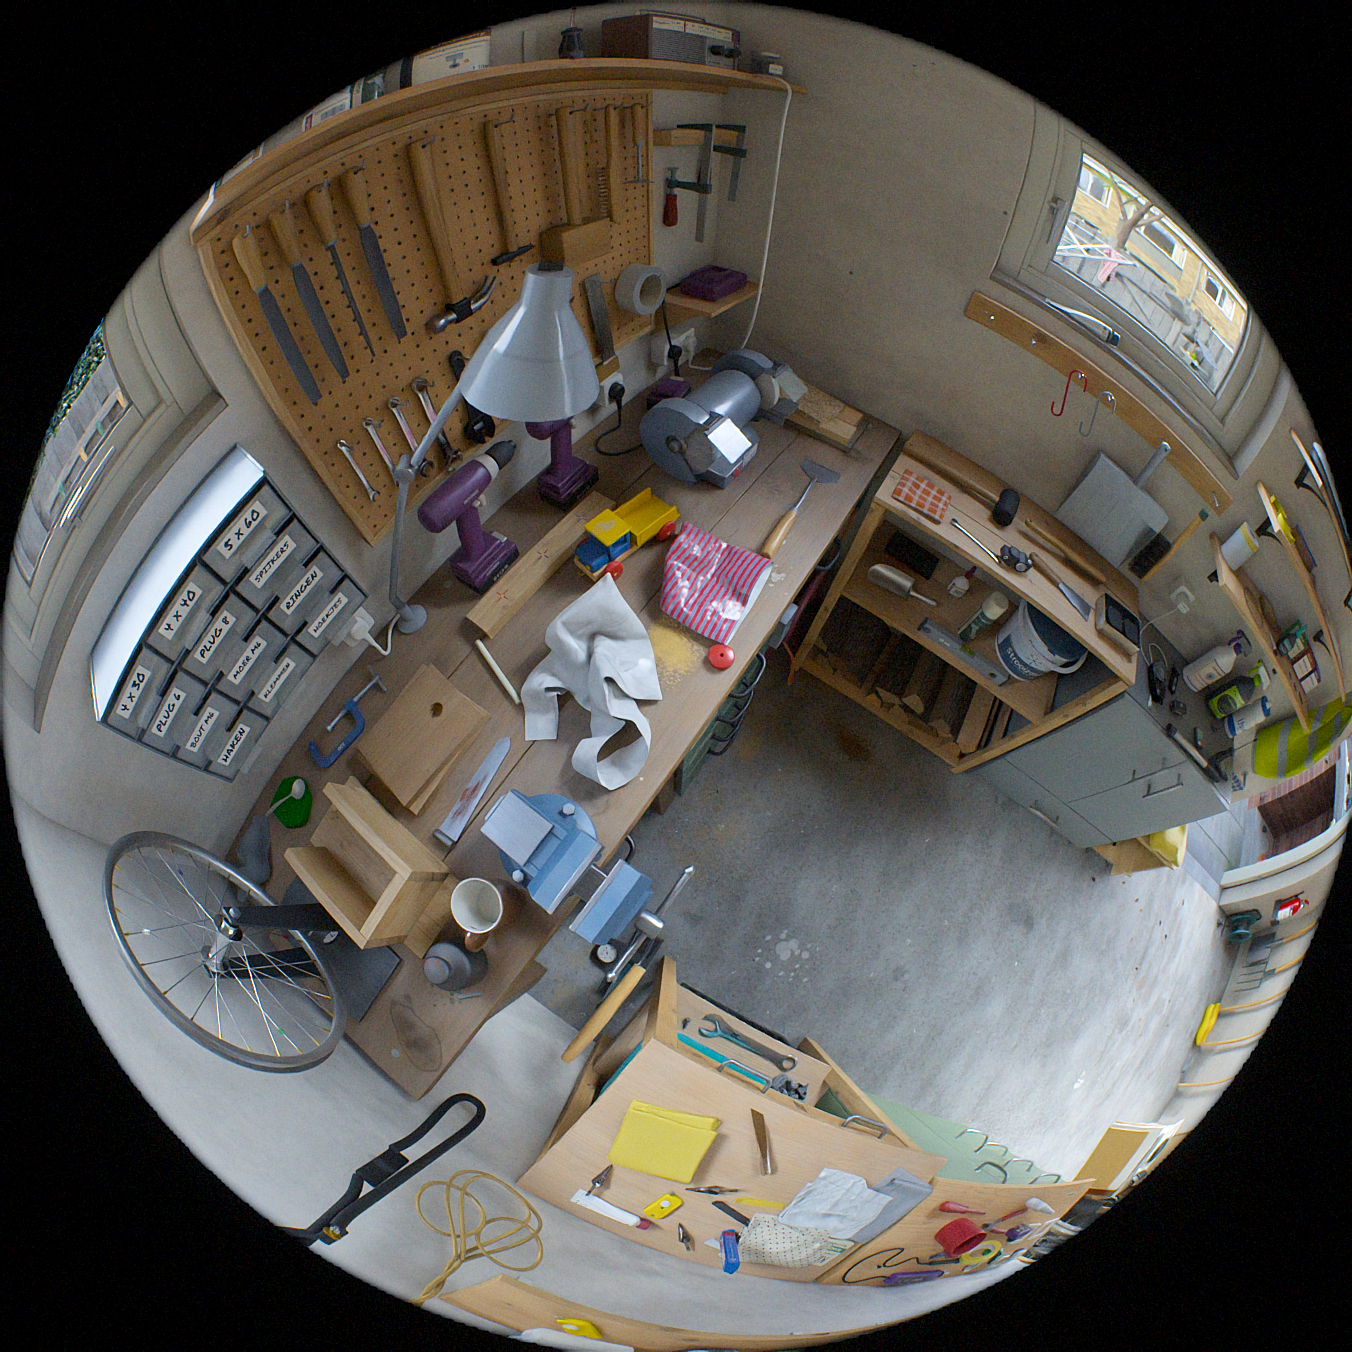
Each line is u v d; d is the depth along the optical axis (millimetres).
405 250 391
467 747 748
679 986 1104
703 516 941
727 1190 454
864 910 1461
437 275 464
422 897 604
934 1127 899
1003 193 415
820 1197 442
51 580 179
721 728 1354
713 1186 463
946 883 1487
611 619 780
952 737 1562
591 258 602
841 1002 1336
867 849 1544
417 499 715
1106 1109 923
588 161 467
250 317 276
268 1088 296
